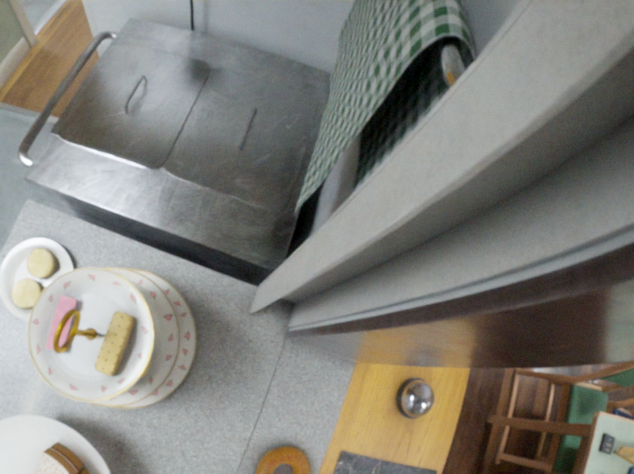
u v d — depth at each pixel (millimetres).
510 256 148
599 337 117
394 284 283
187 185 687
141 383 474
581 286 97
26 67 1954
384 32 291
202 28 855
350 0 617
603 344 121
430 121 144
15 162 1741
